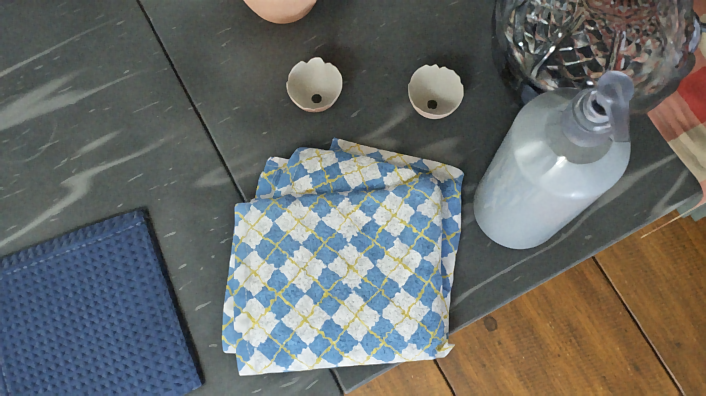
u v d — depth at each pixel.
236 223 0.501
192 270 0.507
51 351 0.486
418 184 0.481
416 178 0.499
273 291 0.473
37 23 0.566
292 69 0.524
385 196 0.490
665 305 1.407
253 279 0.478
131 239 0.508
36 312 0.493
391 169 0.503
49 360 0.484
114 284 0.499
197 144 0.535
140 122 0.541
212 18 0.566
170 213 0.520
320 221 0.487
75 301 0.496
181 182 0.527
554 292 1.415
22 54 0.558
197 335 0.494
